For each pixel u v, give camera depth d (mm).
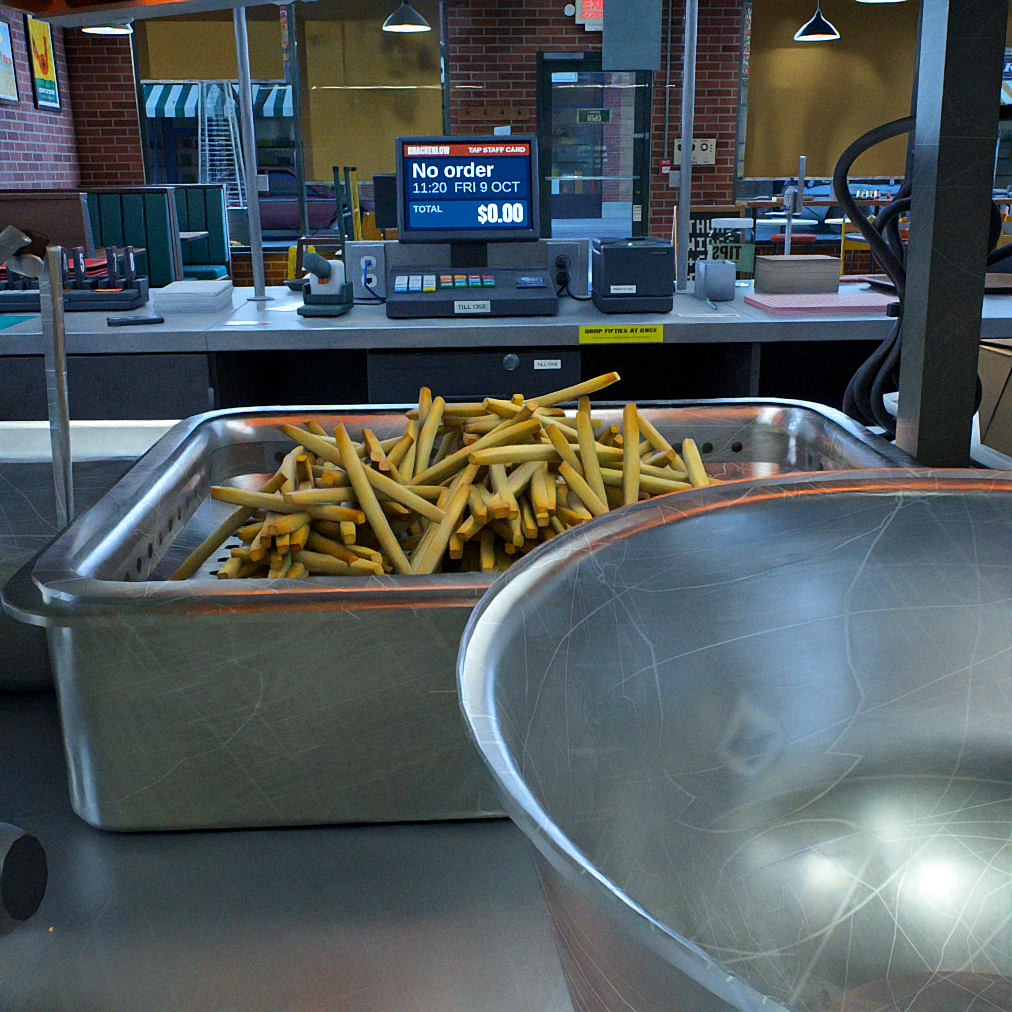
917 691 305
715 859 277
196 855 337
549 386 2117
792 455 563
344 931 303
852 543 301
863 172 9144
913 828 297
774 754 297
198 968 289
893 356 599
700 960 117
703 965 116
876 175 9157
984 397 711
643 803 266
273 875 327
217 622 312
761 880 281
